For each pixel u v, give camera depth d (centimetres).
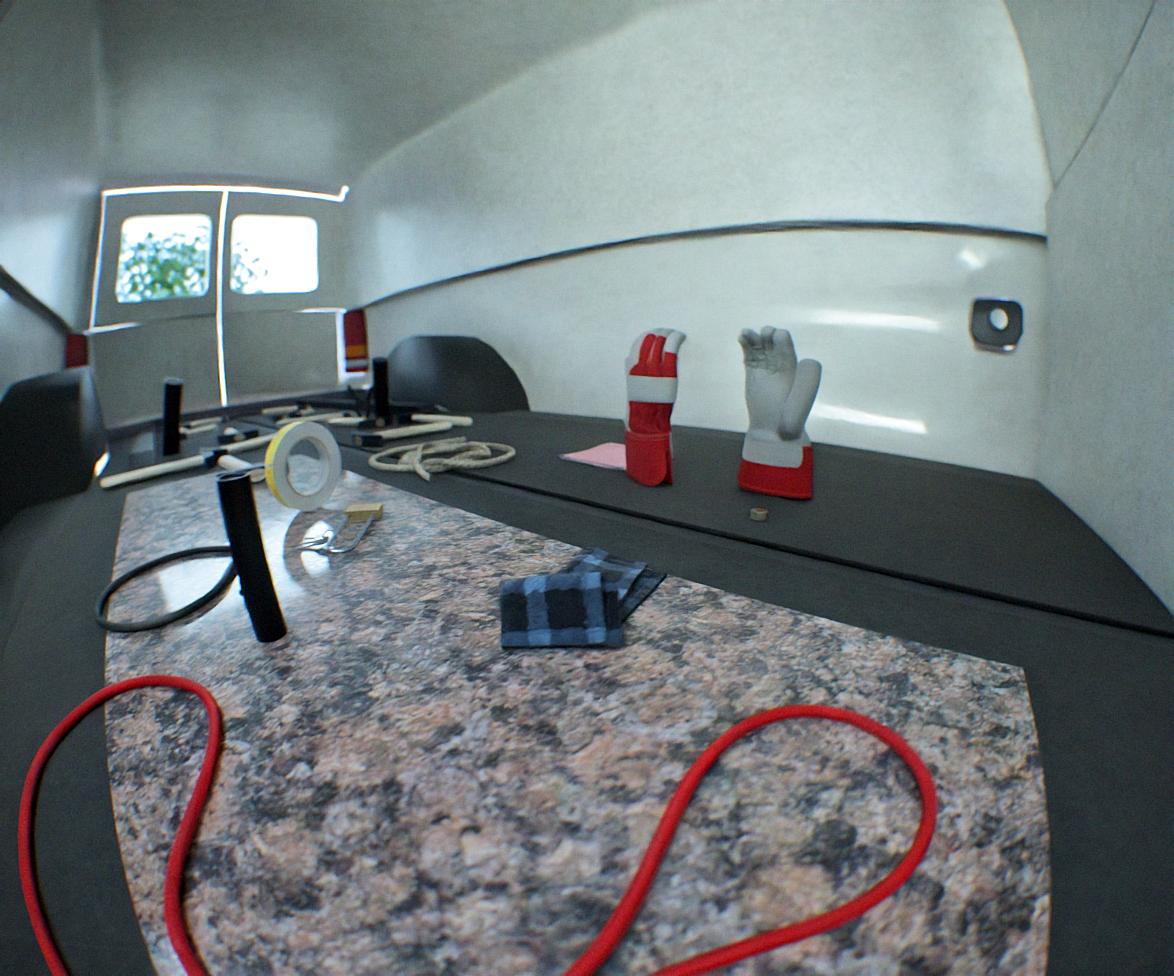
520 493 66.7
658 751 20.2
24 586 27.2
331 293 251.9
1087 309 47.6
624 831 15.7
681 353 150.8
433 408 163.7
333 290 252.2
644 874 13.1
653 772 18.9
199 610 29.3
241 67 92.0
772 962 9.5
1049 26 24.4
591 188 143.6
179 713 18.4
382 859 13.4
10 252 43.9
